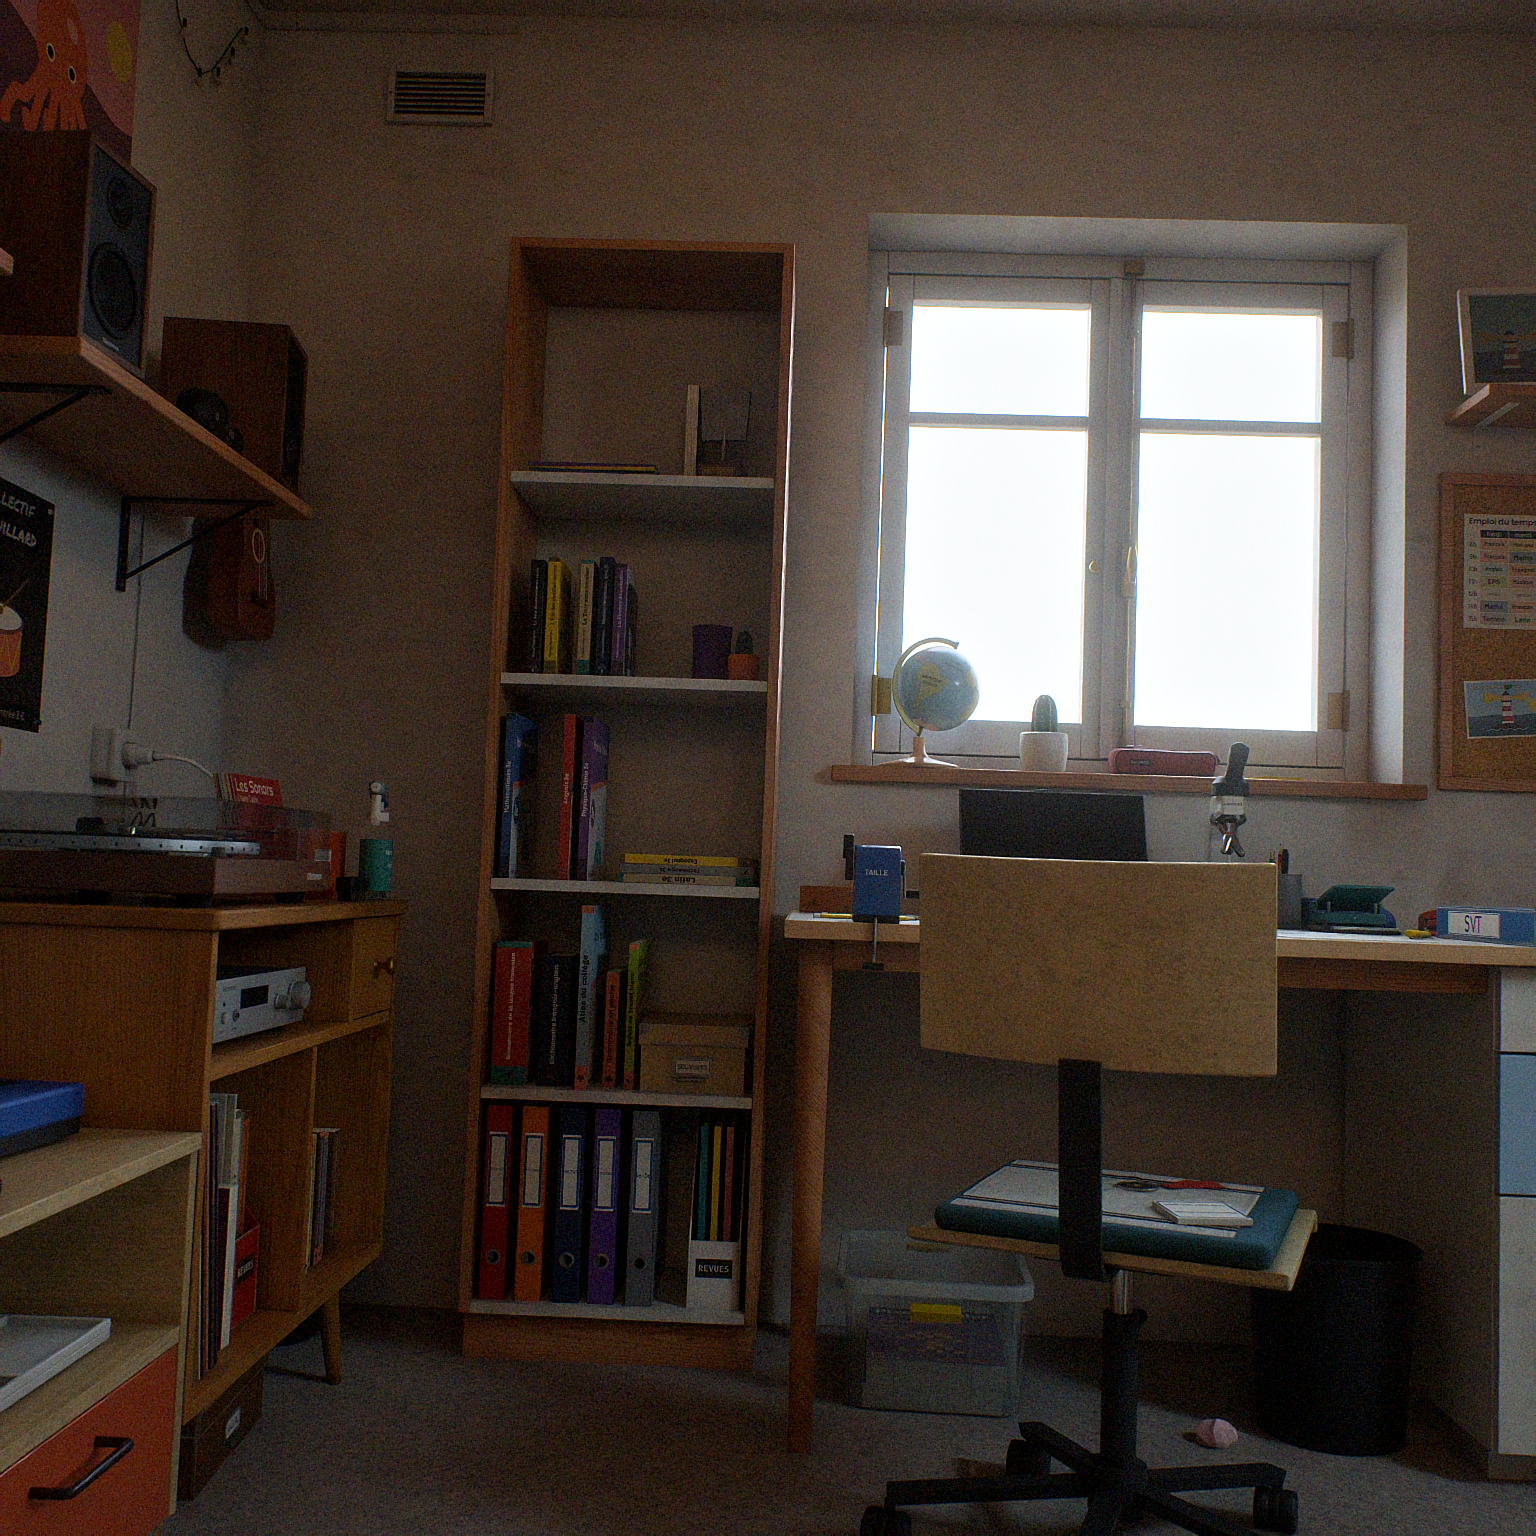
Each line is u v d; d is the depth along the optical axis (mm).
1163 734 2946
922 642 2836
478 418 2851
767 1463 2073
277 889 1904
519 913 2755
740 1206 2701
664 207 2868
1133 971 1579
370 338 2868
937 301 3024
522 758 2587
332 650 2830
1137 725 2949
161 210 2496
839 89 2873
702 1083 2492
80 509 2259
